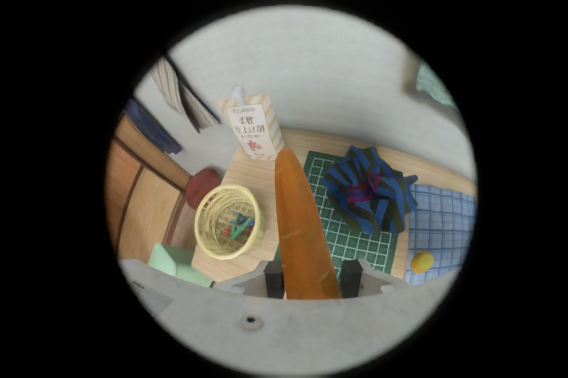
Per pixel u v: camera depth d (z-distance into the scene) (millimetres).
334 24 180
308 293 69
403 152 428
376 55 213
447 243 297
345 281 75
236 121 365
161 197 1592
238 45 267
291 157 100
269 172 462
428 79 147
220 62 320
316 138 483
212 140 736
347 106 368
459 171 352
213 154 886
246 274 76
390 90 274
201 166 1155
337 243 361
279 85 369
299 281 72
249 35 238
